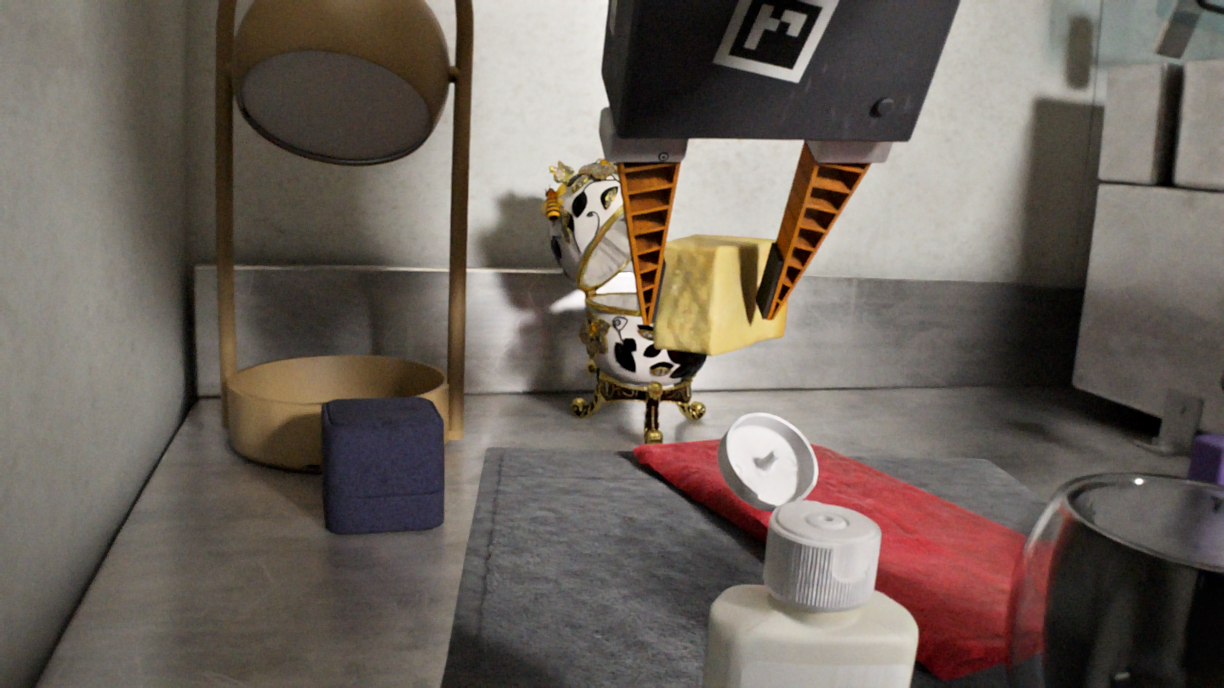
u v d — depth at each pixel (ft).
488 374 2.190
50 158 1.040
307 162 2.034
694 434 1.970
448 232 2.149
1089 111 2.522
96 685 0.917
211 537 1.313
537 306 2.184
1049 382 2.618
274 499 1.476
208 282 1.983
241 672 0.974
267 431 1.597
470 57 1.649
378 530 1.370
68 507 1.115
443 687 0.954
